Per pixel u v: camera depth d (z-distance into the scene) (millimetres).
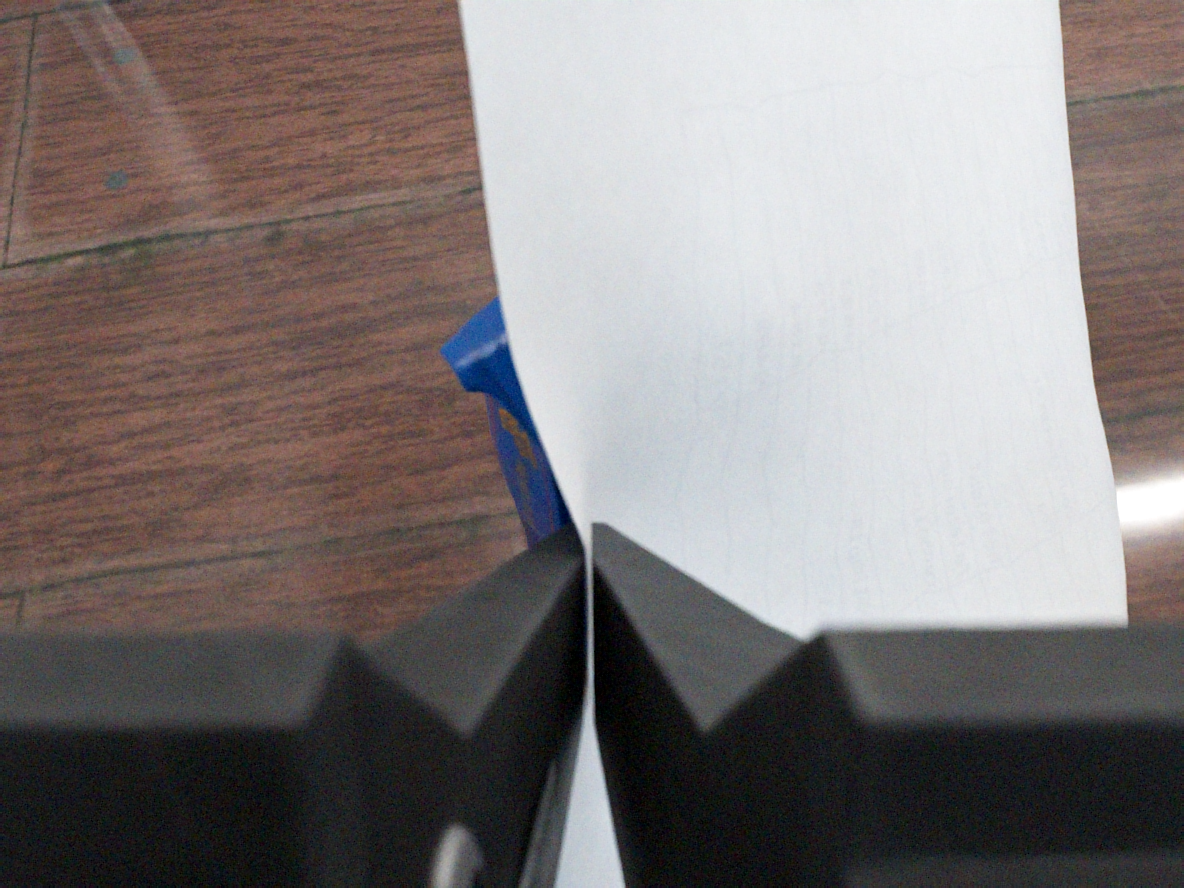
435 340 246
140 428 241
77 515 233
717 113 112
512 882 71
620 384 108
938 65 155
